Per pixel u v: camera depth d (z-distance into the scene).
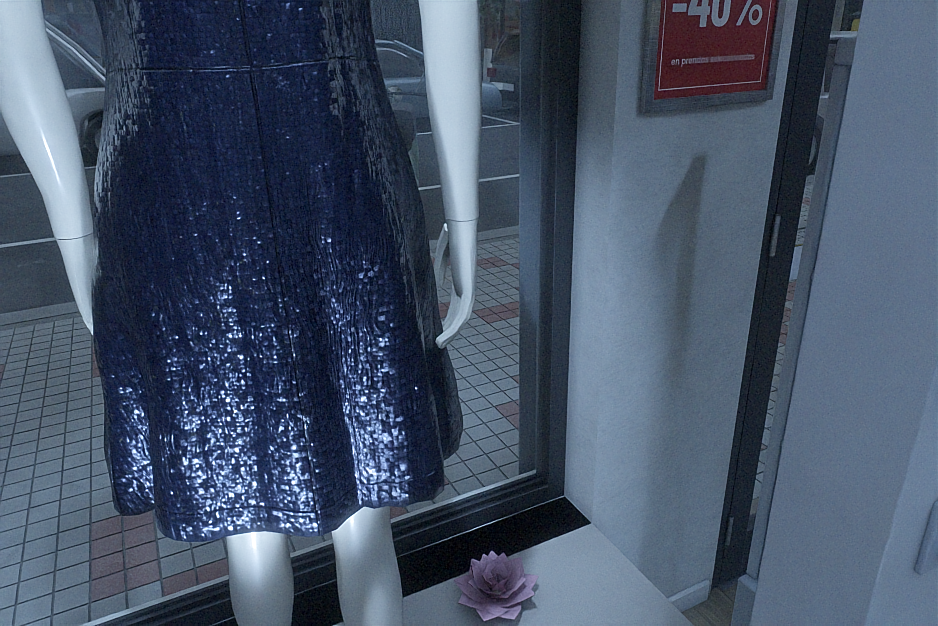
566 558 1.575
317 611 1.452
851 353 0.635
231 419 0.784
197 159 0.668
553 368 1.612
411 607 1.455
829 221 0.628
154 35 0.635
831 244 0.631
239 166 0.672
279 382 0.752
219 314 0.730
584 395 1.595
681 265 1.517
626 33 1.250
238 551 0.993
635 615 1.422
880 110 0.566
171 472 0.802
